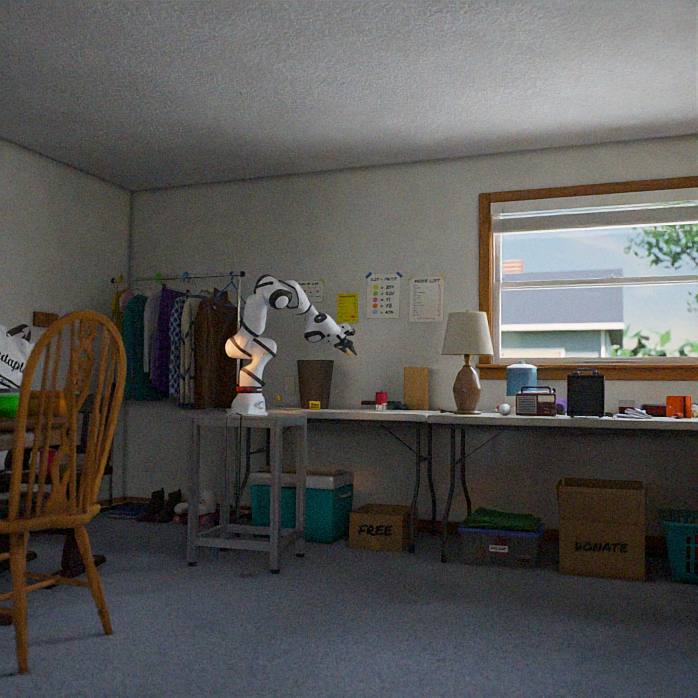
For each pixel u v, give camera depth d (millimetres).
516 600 3008
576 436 4150
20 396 2194
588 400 3487
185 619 2717
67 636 2510
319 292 4759
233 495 4584
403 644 2479
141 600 2948
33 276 4431
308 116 3820
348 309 4680
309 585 3208
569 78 3306
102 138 4187
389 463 4535
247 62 3184
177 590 3101
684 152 4020
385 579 3323
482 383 4355
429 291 4498
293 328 4814
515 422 3511
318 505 4086
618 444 4068
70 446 2335
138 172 4857
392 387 4552
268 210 4924
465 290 4419
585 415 3456
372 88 3450
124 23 2842
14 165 4292
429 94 3513
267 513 4198
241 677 2179
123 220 5242
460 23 2819
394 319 4570
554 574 3436
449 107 3674
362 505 4584
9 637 2488
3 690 2053
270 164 4658
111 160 4599
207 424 3529
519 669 2263
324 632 2593
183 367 4491
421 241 4533
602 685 2141
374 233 4646
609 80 3320
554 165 4268
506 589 3173
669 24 2796
